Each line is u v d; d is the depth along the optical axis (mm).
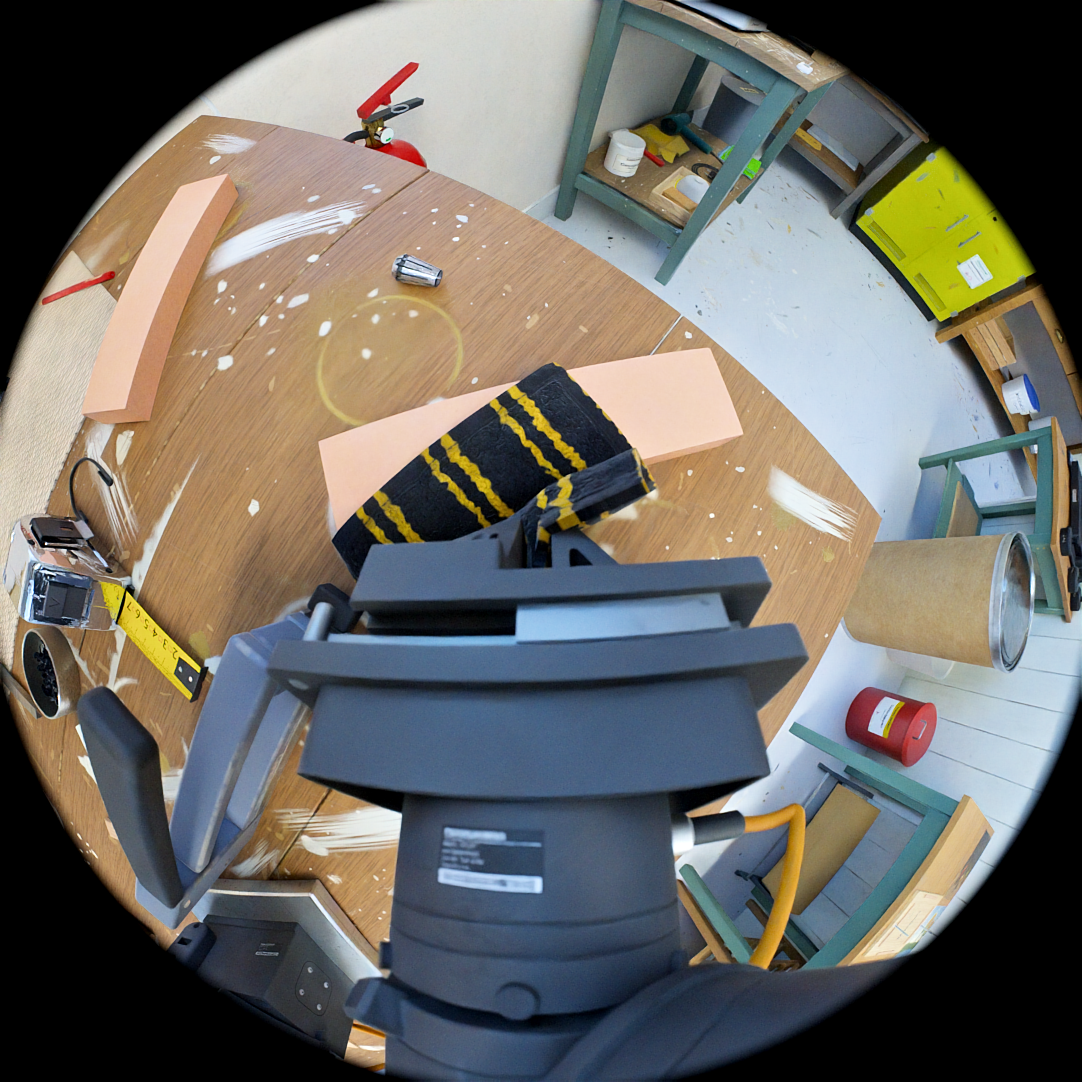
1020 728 596
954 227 850
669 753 52
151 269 140
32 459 139
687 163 976
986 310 1026
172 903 67
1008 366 1370
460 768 53
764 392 214
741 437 210
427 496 156
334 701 61
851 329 1306
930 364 1404
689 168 974
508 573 76
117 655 153
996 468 1483
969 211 712
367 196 189
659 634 67
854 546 218
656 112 998
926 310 1397
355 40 219
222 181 150
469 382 191
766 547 208
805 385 1235
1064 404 1068
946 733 894
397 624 81
